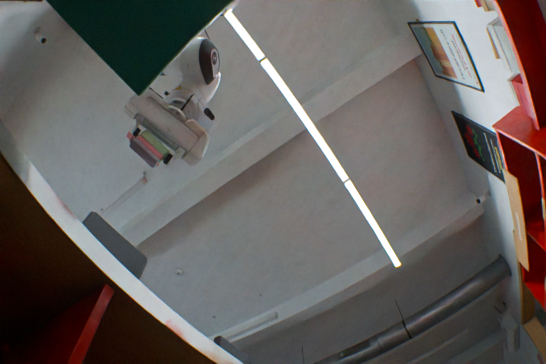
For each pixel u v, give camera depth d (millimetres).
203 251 3587
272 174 3215
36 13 1801
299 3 2553
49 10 1934
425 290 3964
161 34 275
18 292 426
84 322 329
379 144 3100
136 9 263
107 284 397
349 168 3201
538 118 1106
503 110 1688
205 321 4084
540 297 1681
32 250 384
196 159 670
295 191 3294
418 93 2884
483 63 1610
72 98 2832
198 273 3722
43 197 358
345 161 3169
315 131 2526
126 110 619
